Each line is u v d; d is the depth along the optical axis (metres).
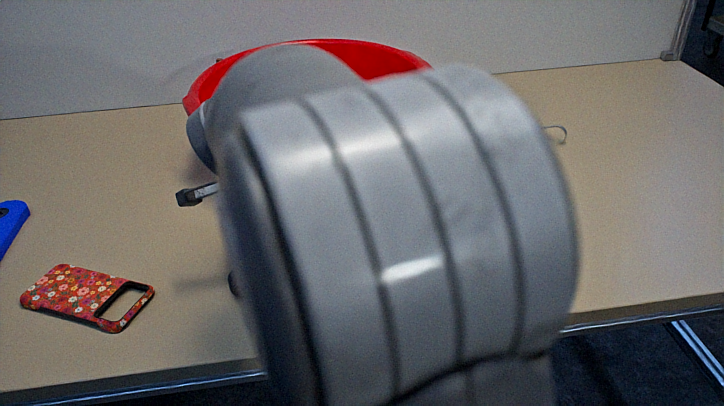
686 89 1.189
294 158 0.153
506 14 1.216
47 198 0.937
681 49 1.300
